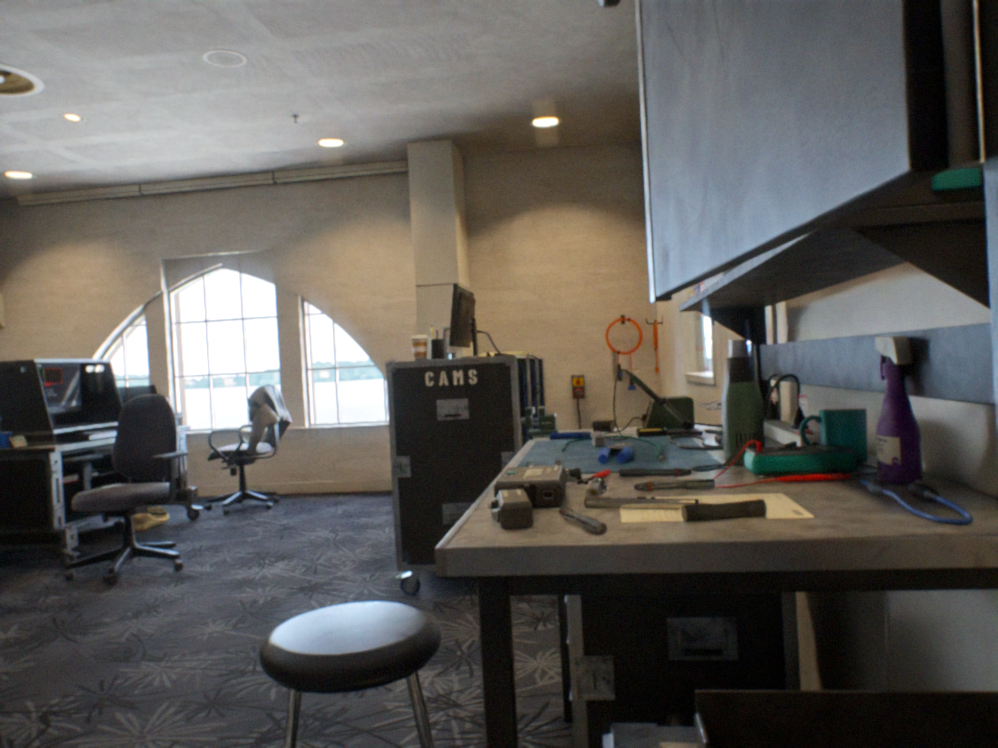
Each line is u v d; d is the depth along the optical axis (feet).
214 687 8.774
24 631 11.201
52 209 24.055
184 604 12.131
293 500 21.801
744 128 0.864
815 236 2.899
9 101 16.160
